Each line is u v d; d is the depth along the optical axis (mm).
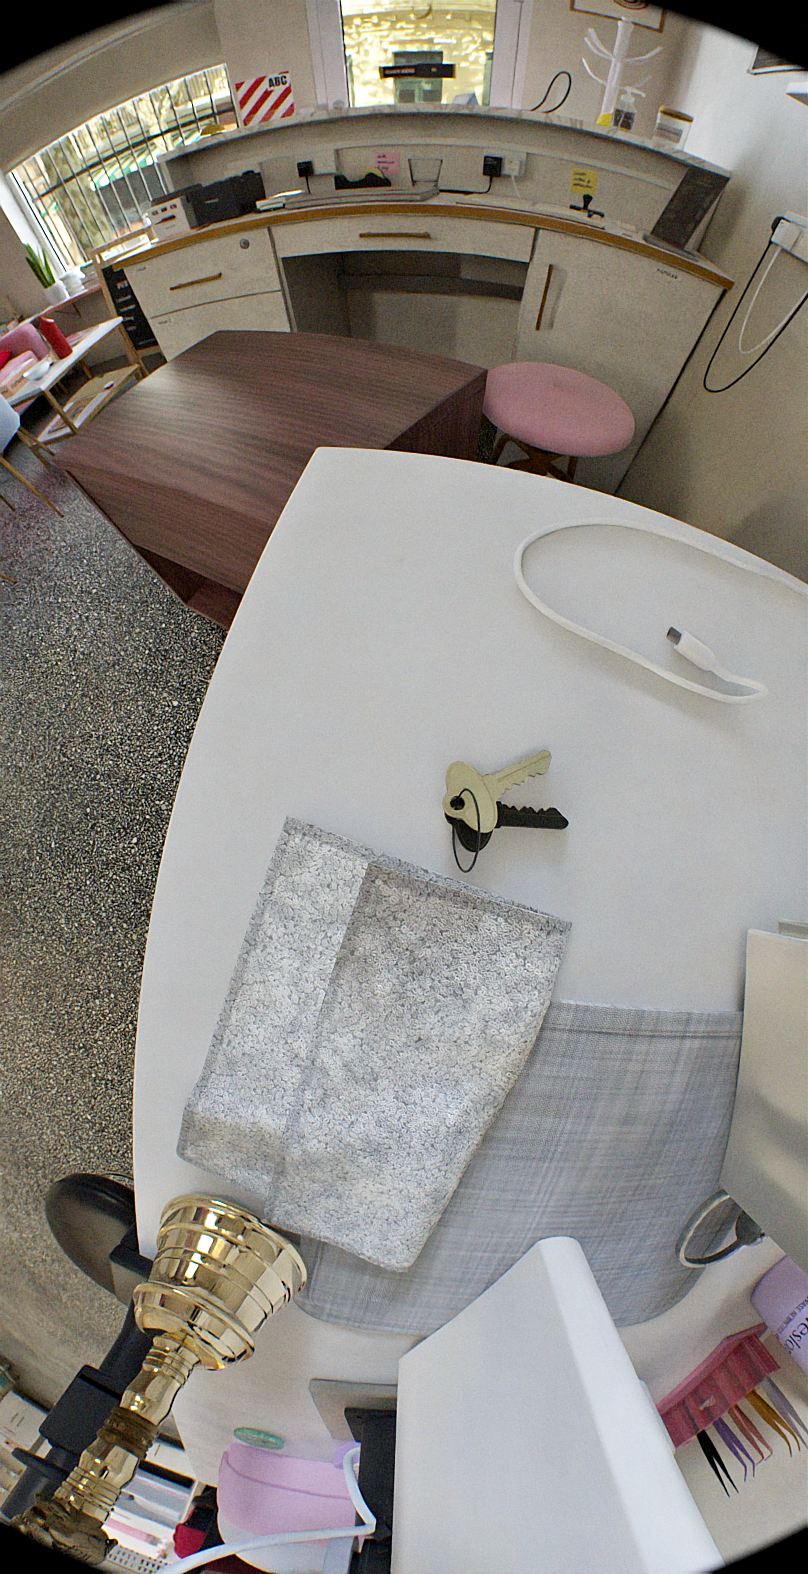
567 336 505
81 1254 285
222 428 364
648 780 142
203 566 562
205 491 344
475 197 250
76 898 880
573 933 134
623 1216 110
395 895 130
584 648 150
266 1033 126
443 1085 116
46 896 881
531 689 147
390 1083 116
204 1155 118
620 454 774
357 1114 113
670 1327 92
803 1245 52
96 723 951
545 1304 78
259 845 140
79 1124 776
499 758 143
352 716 146
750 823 138
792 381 231
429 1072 117
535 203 255
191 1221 102
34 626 1015
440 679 148
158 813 911
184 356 413
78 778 929
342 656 150
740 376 307
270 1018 127
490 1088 116
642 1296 98
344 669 149
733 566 158
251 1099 119
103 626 999
